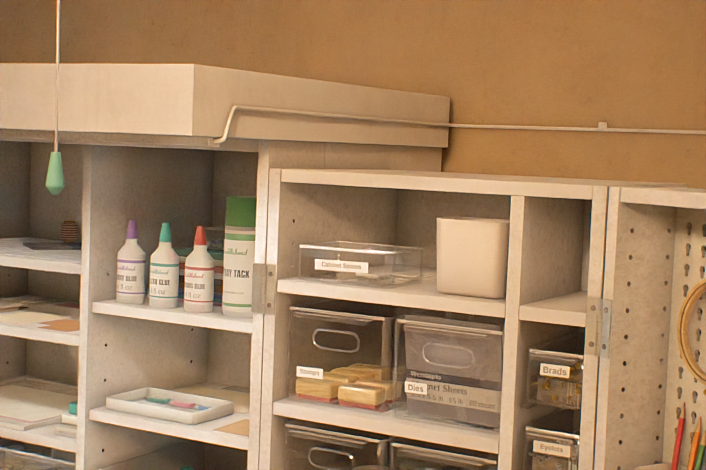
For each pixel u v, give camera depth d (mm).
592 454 1466
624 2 2002
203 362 2423
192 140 1573
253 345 1712
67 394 2515
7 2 2708
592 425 1464
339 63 2282
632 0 1995
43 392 2520
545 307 1498
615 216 1429
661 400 1485
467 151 2156
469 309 1542
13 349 2655
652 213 1452
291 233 1713
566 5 2052
